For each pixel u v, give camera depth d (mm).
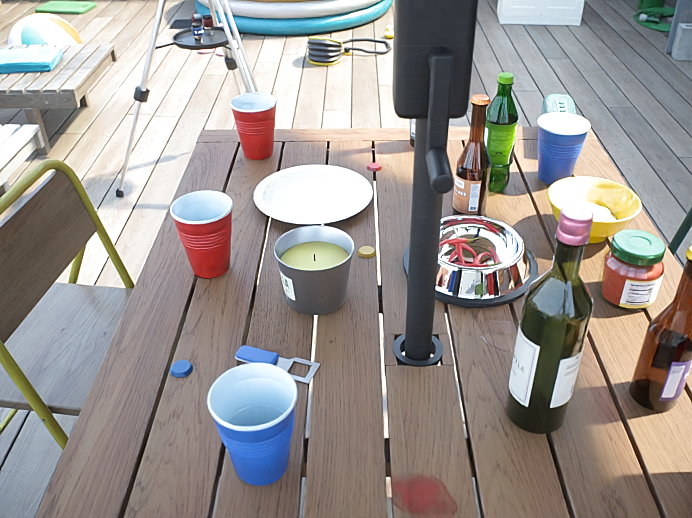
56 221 1374
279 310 1045
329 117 3443
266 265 1141
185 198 1099
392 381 919
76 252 1423
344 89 3748
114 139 3276
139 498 775
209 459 818
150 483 791
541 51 4212
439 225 837
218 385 761
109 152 3162
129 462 816
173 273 1127
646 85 3728
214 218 1037
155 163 3067
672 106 3490
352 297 1068
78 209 1446
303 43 4408
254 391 797
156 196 2822
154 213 2712
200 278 1115
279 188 1350
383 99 3623
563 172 1323
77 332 1459
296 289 1004
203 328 1013
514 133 1250
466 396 894
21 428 1822
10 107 3013
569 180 1224
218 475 815
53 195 1375
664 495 766
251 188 1356
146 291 1089
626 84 3744
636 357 948
